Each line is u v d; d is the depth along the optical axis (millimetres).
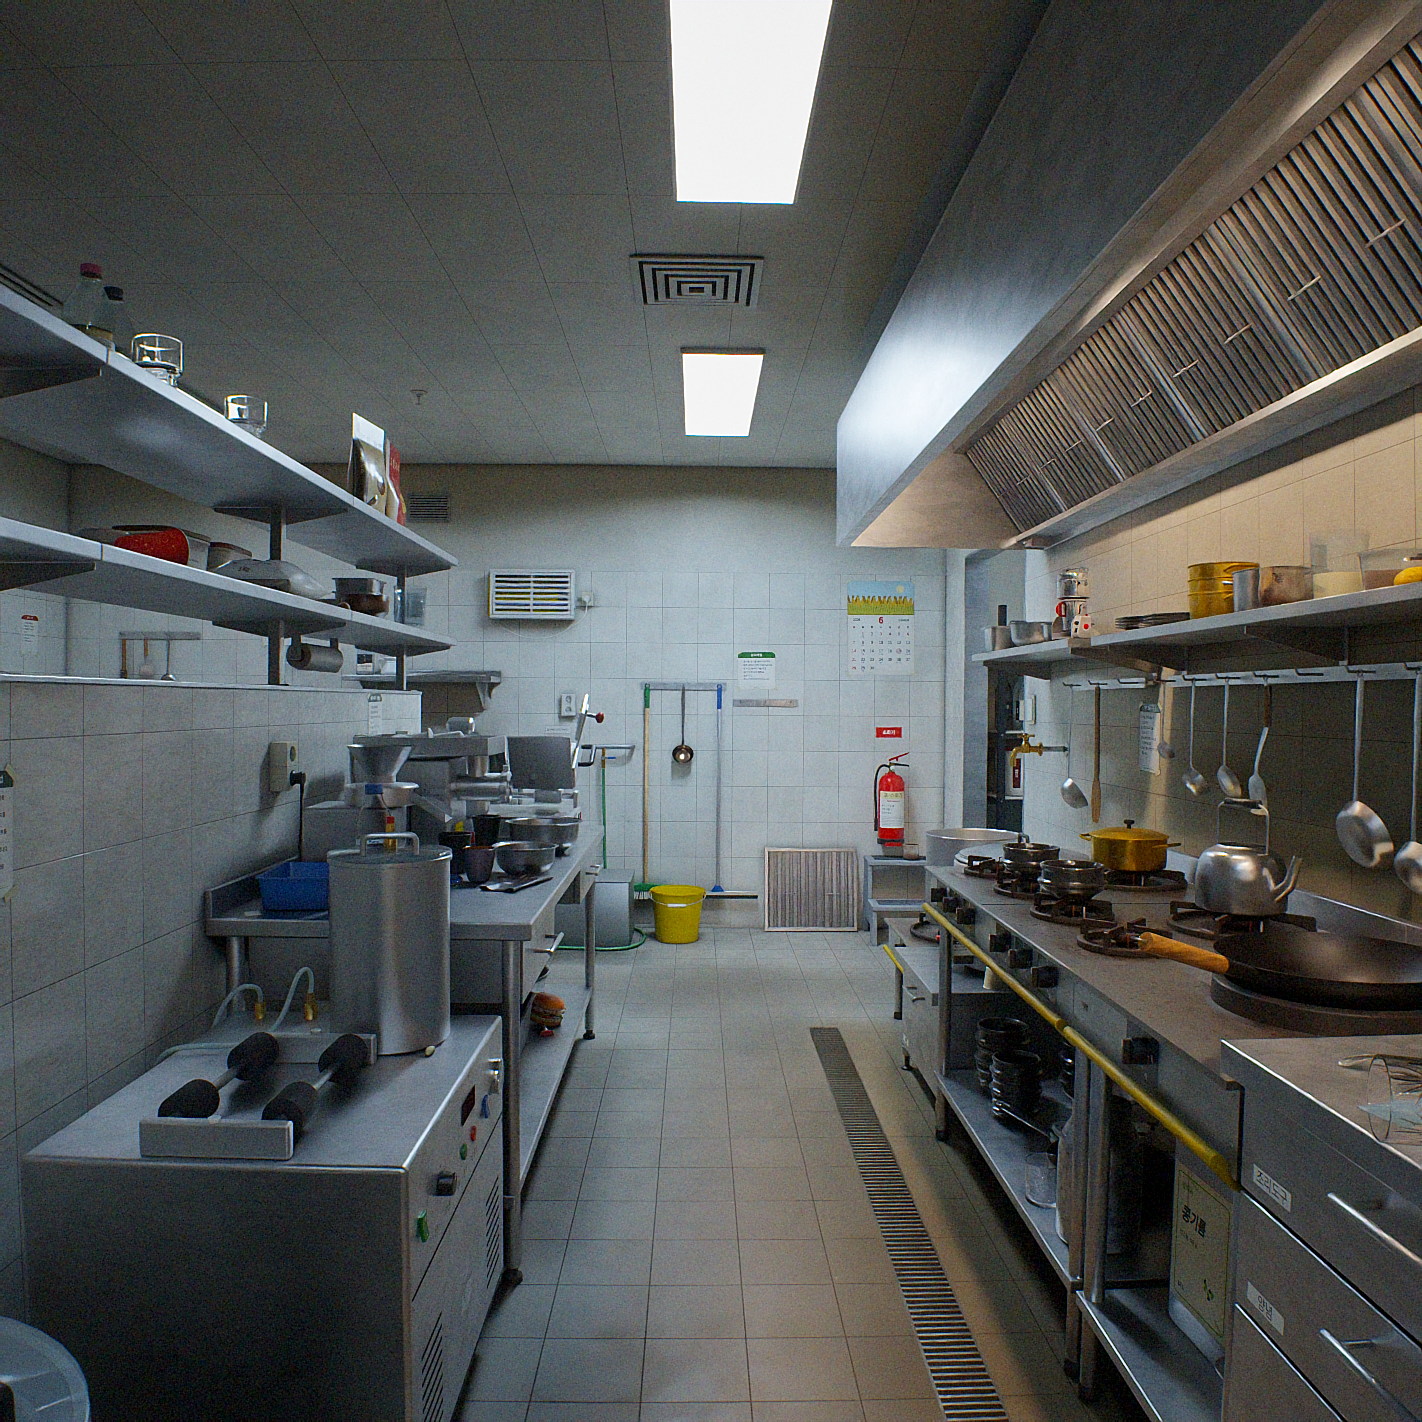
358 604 3093
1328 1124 1065
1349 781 2239
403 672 3933
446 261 3180
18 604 5441
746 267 3185
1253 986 1573
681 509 5981
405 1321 1396
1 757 1540
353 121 2380
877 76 2201
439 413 4900
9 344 1465
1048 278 1680
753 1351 2023
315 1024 2016
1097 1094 1854
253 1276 1389
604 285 3373
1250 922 2153
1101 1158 1850
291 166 2583
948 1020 3052
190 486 2491
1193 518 2984
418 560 3829
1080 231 1534
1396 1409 911
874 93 2266
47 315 1409
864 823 6013
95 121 2342
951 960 3057
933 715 6021
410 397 4637
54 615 5770
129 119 2340
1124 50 1357
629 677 5976
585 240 3036
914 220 2884
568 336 3854
